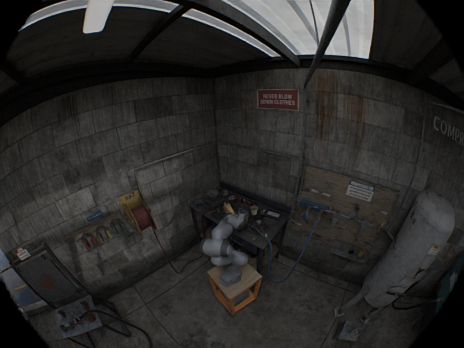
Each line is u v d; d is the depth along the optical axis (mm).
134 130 1413
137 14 465
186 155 2008
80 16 236
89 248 1094
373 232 1155
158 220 1883
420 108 540
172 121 1729
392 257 679
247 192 2217
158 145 1674
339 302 1242
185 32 847
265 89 1570
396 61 525
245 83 1701
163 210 1917
